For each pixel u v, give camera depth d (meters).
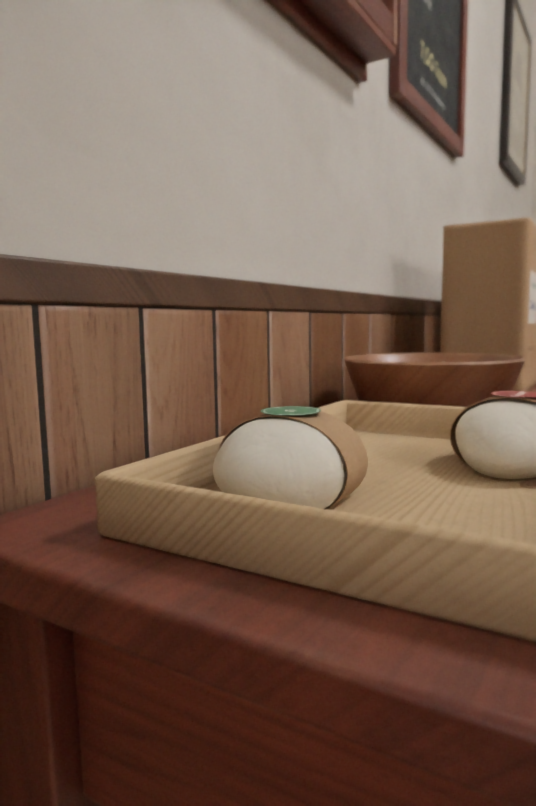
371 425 0.576
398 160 0.956
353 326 0.823
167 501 0.282
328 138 0.736
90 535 0.314
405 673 0.186
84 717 0.326
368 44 0.732
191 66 0.505
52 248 0.394
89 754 0.328
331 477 0.317
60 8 0.389
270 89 0.614
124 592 0.247
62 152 0.397
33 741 0.322
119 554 0.287
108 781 0.321
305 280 0.705
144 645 0.238
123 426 0.452
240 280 0.575
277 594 0.242
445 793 0.214
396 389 0.625
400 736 0.180
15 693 0.326
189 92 0.504
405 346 1.025
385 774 0.226
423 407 0.547
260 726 0.258
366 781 0.231
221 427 0.564
